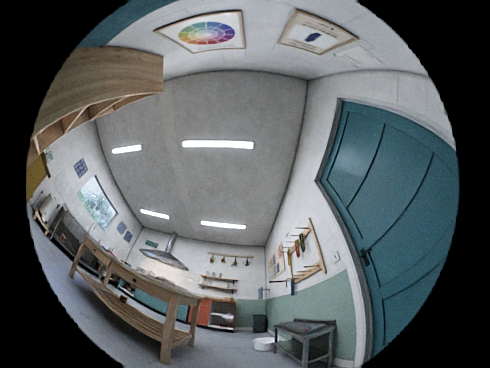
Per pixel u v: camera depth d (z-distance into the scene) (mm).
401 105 176
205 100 1571
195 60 797
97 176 1932
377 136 490
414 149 194
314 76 1000
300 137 1800
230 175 2369
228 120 1762
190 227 3601
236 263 3415
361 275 457
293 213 1964
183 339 506
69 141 745
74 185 1101
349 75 513
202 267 3269
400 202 317
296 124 1715
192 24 222
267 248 3571
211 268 3279
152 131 1849
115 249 2373
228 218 3156
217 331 1461
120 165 2326
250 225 3288
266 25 272
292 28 248
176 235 3919
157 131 1855
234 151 2075
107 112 651
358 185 731
